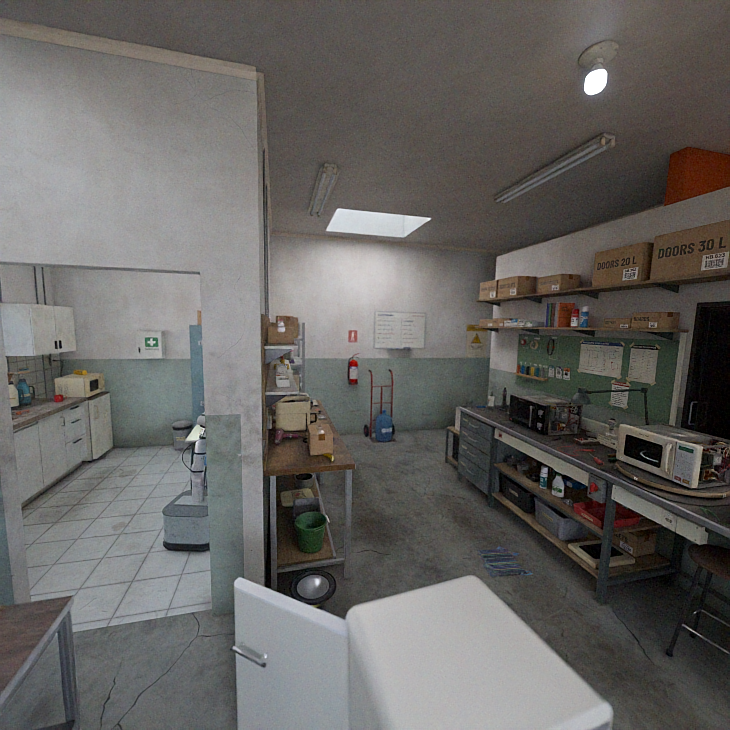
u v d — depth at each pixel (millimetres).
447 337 6079
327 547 2613
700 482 2020
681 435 2159
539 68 1811
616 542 2703
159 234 1858
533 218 4280
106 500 3552
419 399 6093
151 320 4932
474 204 3834
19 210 1701
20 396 3820
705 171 2612
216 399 2030
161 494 3698
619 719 1648
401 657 992
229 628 2095
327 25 1576
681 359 2472
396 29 1590
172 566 2615
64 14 1547
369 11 1502
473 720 825
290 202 3888
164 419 5131
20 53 1631
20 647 1161
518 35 1609
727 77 1848
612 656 1965
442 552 2841
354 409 5826
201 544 2789
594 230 3165
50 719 1601
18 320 3688
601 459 2525
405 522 3264
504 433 3292
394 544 2932
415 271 5791
